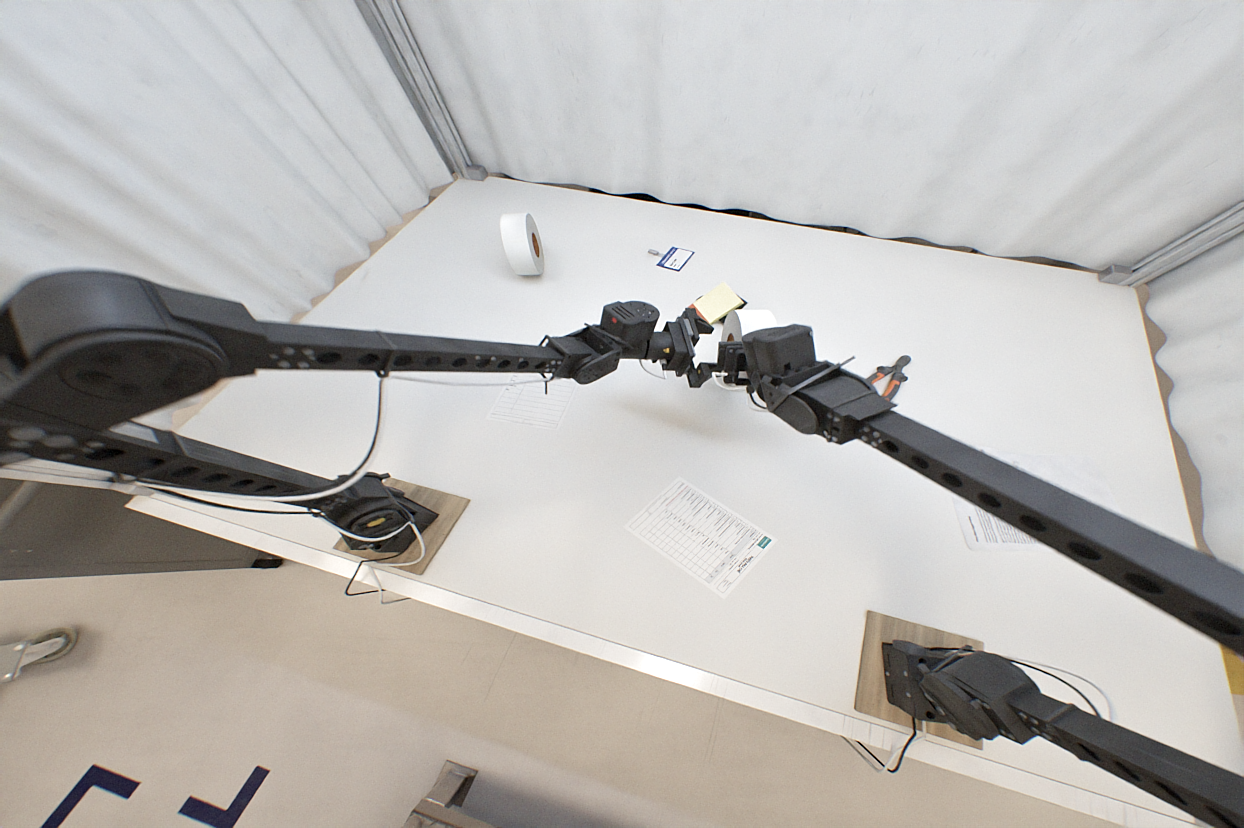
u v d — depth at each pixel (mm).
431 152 1089
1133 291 952
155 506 711
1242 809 244
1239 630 206
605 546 671
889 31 678
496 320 917
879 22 671
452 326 909
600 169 1091
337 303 945
